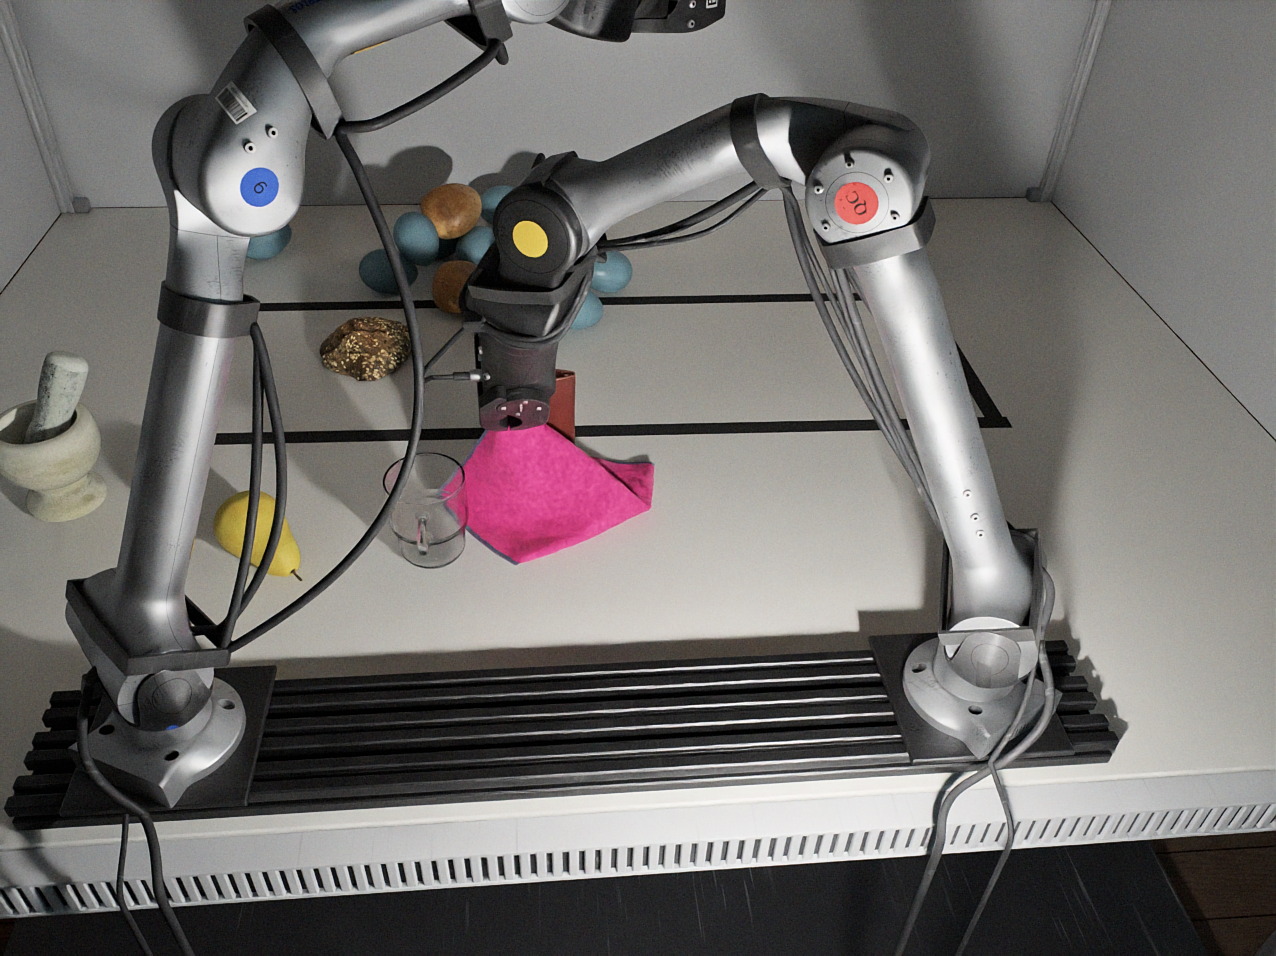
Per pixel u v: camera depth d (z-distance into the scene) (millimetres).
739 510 1102
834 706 866
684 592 1006
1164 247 1431
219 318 640
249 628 954
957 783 847
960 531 755
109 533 1046
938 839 790
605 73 1554
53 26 1445
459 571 1019
